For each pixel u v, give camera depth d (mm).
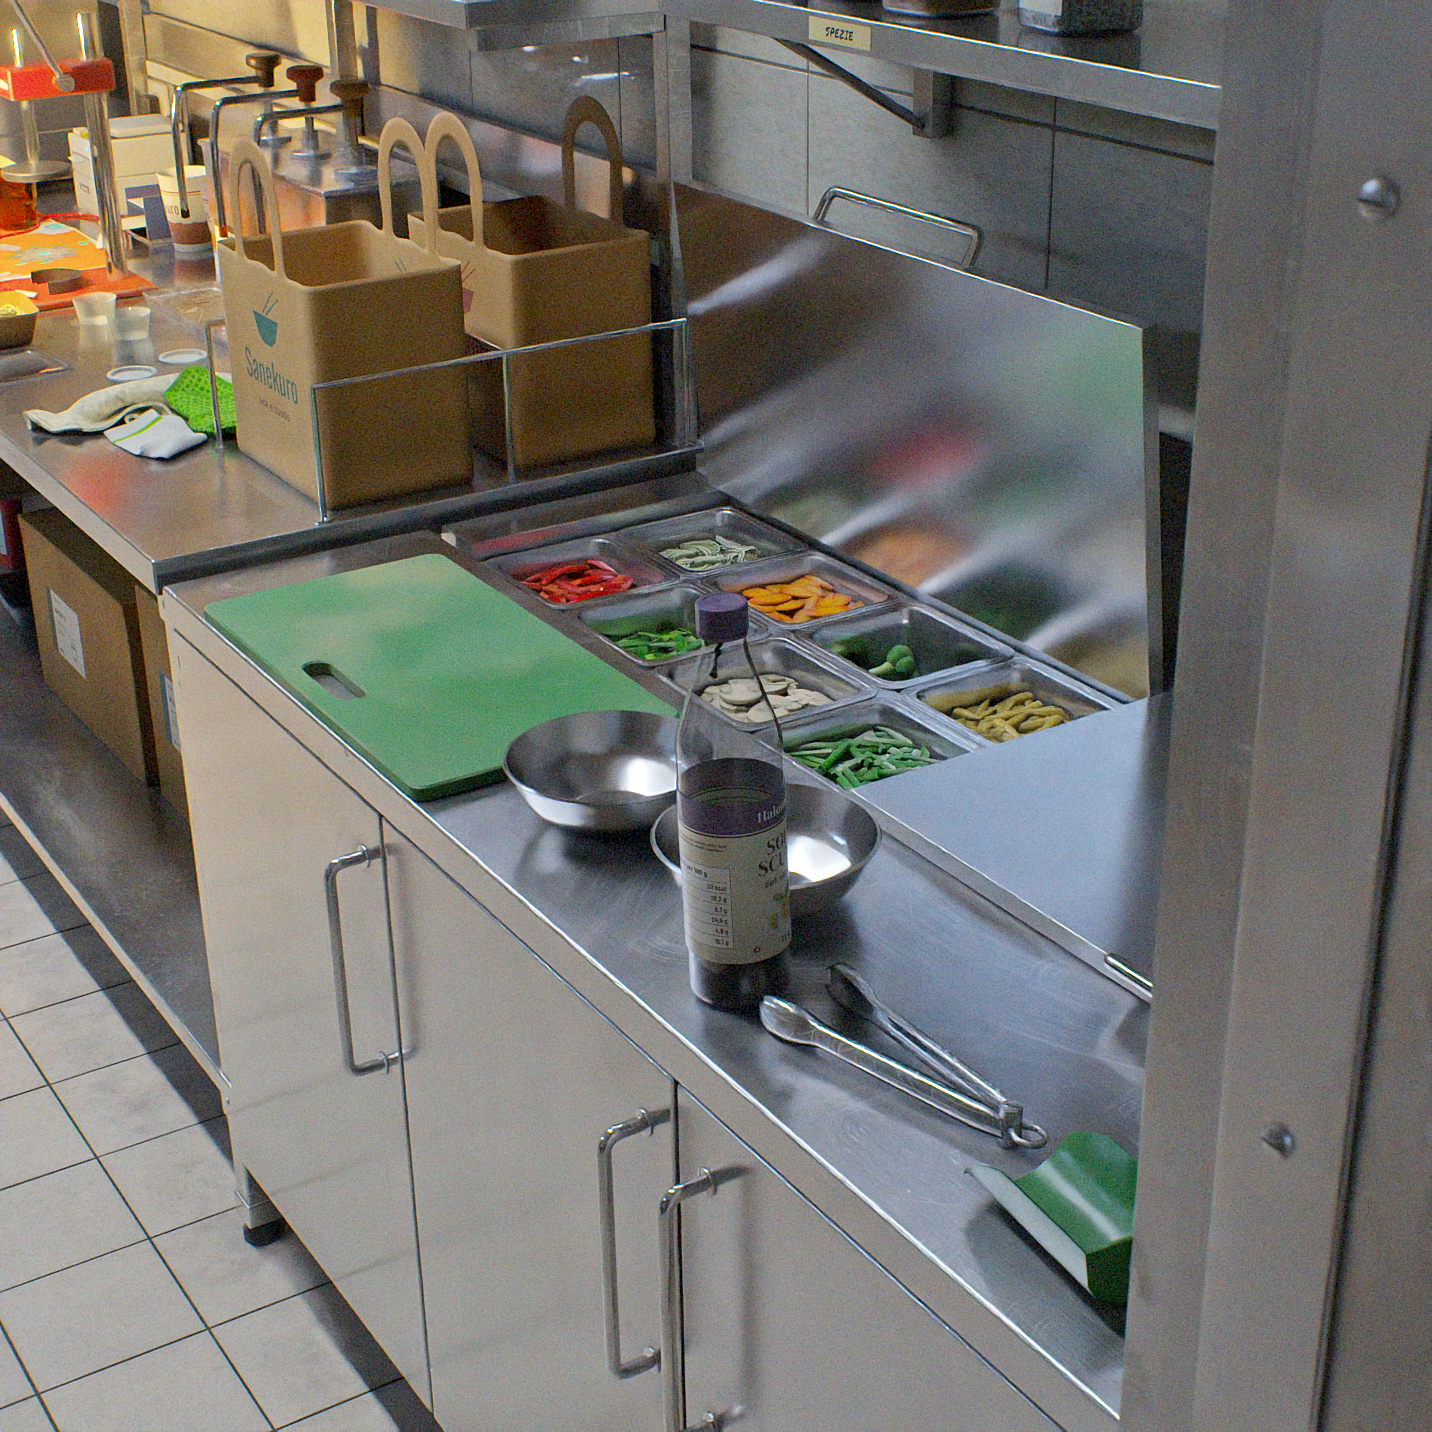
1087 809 1822
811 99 2391
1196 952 546
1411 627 460
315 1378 2547
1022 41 1763
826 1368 1502
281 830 2222
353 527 2478
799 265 2290
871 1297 1426
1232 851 526
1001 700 2189
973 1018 1580
